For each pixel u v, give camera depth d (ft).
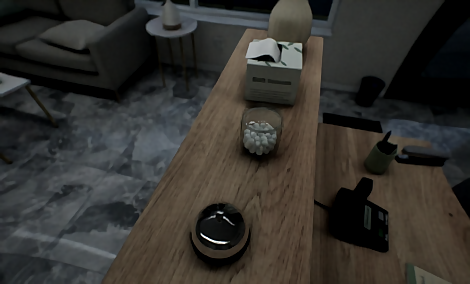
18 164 6.002
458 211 2.566
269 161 1.512
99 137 6.634
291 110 1.849
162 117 7.214
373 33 6.835
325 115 7.306
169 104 7.631
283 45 1.897
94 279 4.316
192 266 1.101
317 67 2.272
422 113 7.443
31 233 4.879
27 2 8.047
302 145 1.606
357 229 2.205
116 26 6.736
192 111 7.418
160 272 1.084
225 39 8.063
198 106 7.584
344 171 2.876
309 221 1.251
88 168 5.931
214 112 1.826
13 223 5.029
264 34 2.739
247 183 1.400
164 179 1.415
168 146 6.438
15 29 7.437
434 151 2.868
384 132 6.876
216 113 1.818
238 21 7.706
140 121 7.084
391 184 2.761
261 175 1.439
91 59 6.685
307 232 1.212
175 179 1.415
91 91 8.037
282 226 1.231
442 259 2.253
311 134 1.677
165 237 1.188
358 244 2.304
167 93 8.016
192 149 1.573
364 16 6.618
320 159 2.995
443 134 6.837
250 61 1.730
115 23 6.820
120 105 7.565
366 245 2.299
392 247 2.292
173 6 6.576
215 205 1.144
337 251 2.259
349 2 6.491
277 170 1.466
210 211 1.111
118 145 6.444
